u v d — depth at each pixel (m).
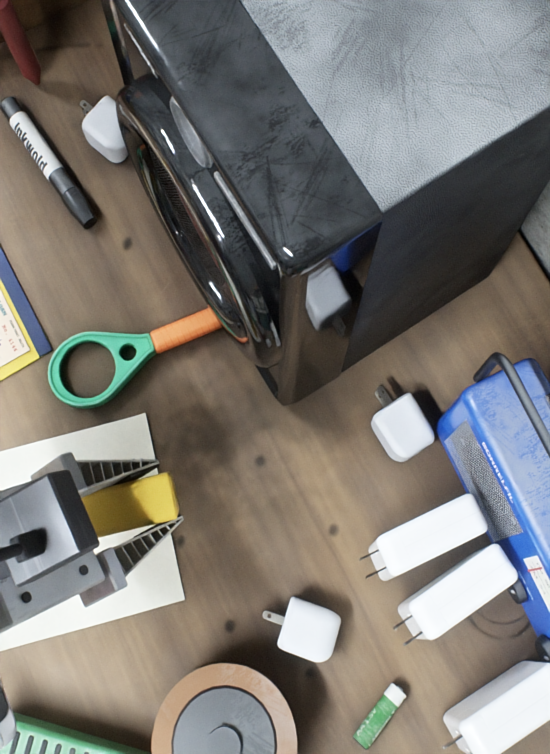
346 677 0.679
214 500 0.713
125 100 0.544
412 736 0.668
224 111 0.451
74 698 0.677
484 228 0.593
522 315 0.748
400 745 0.667
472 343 0.743
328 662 0.682
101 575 0.544
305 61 0.458
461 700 0.674
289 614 0.657
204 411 0.730
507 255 0.761
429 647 0.684
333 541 0.704
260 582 0.697
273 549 0.703
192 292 0.756
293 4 0.467
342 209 0.437
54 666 0.683
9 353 0.740
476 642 0.684
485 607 0.691
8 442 0.726
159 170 0.645
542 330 0.745
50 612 0.691
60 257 0.765
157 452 0.723
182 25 0.463
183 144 0.505
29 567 0.439
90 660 0.684
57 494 0.436
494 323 0.747
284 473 0.717
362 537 0.705
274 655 0.683
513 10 0.465
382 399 0.707
